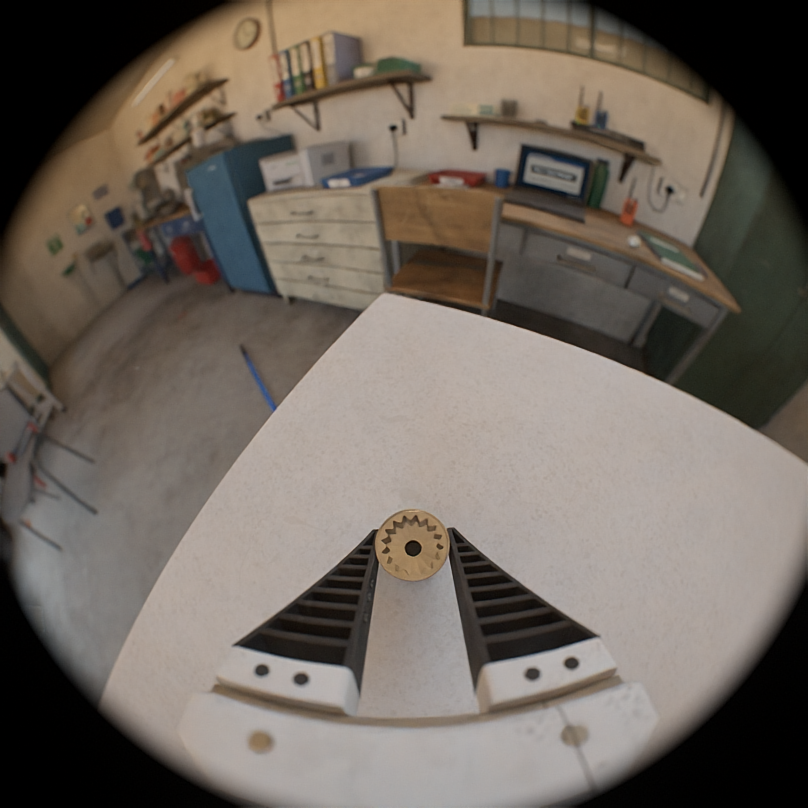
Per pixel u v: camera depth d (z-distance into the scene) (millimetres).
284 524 161
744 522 118
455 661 110
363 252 1206
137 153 1592
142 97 928
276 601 131
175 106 940
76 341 2177
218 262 1799
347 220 1096
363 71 723
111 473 1047
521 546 147
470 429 198
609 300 1354
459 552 117
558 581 131
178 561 140
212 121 1084
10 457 639
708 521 130
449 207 696
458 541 126
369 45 706
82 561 710
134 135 1362
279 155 1146
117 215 2152
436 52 684
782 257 343
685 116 409
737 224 469
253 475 182
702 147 464
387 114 1051
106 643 495
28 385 1325
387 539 123
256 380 1364
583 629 56
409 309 289
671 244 727
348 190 988
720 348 783
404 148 1197
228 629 117
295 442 198
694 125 411
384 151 1247
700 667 66
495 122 807
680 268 603
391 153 1246
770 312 507
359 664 61
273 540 155
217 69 832
